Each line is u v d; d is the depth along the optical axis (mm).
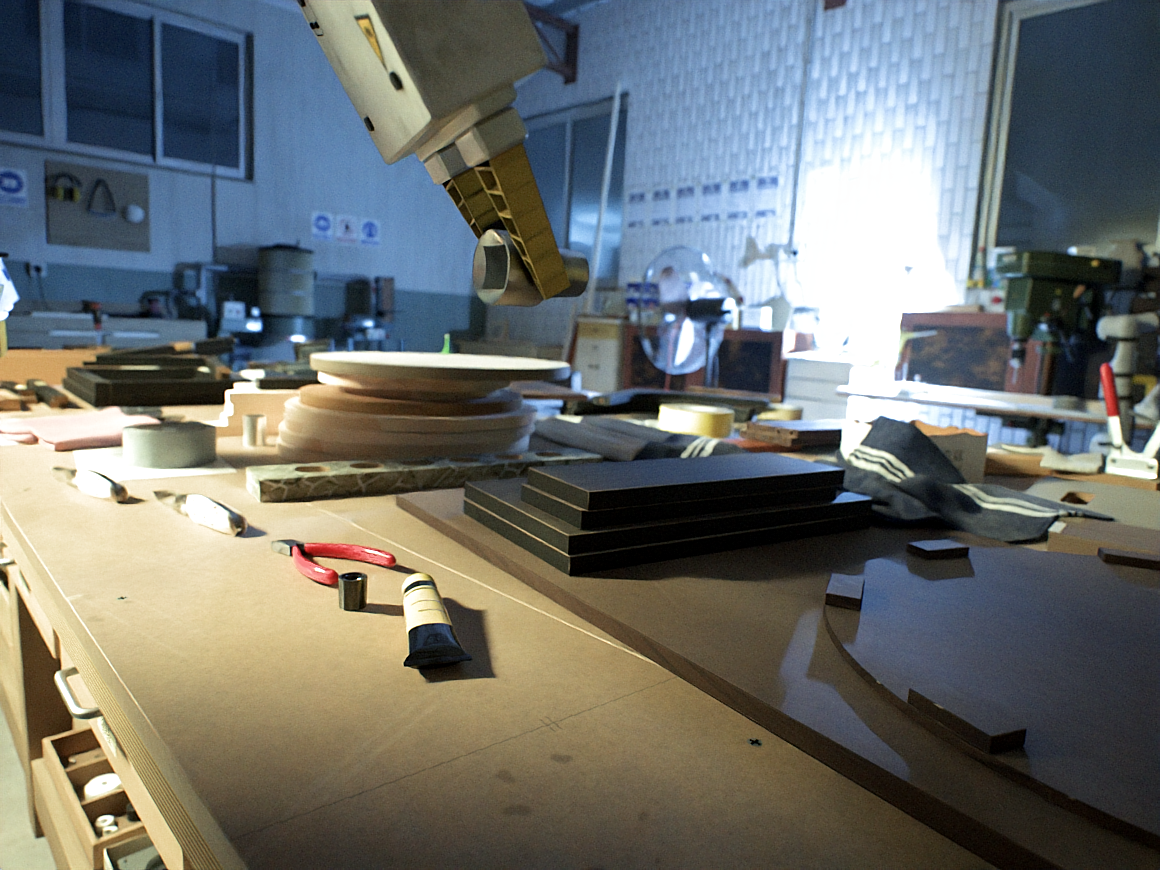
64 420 1146
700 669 394
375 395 1047
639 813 308
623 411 1817
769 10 4991
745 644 425
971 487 934
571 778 330
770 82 5026
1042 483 1020
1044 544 766
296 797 307
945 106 4234
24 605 1201
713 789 326
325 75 6008
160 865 977
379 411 990
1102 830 270
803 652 418
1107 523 769
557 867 274
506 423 1040
